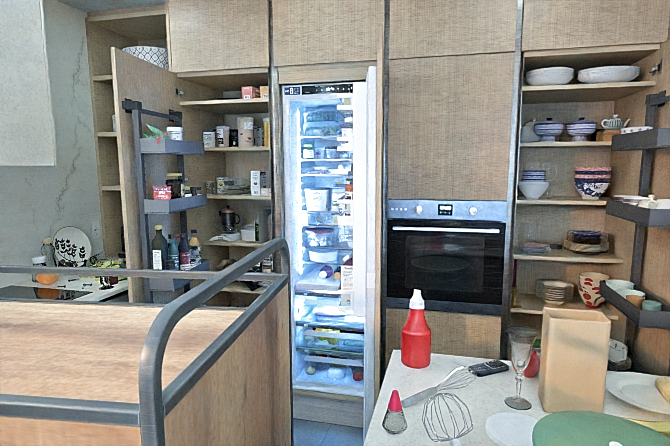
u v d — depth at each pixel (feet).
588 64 7.522
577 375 3.606
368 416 6.362
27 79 6.741
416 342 4.456
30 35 6.765
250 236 9.538
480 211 7.391
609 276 8.104
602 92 7.286
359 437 8.365
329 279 9.023
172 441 1.845
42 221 8.401
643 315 5.515
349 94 6.008
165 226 8.091
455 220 7.525
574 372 3.608
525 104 8.663
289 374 3.925
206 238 9.694
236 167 10.359
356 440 8.275
